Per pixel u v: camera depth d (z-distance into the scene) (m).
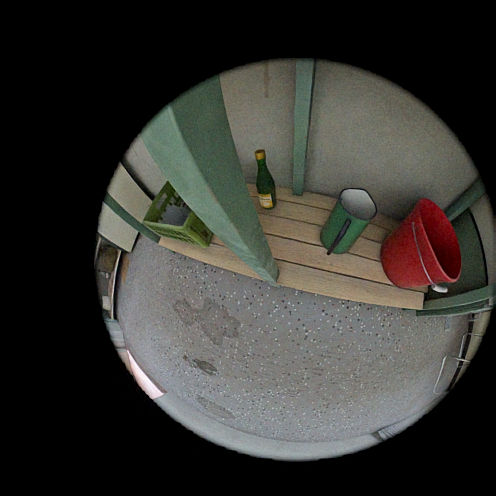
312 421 0.355
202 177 0.056
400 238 0.348
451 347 0.425
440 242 0.335
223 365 0.462
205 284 0.582
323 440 0.261
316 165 0.440
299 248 0.482
